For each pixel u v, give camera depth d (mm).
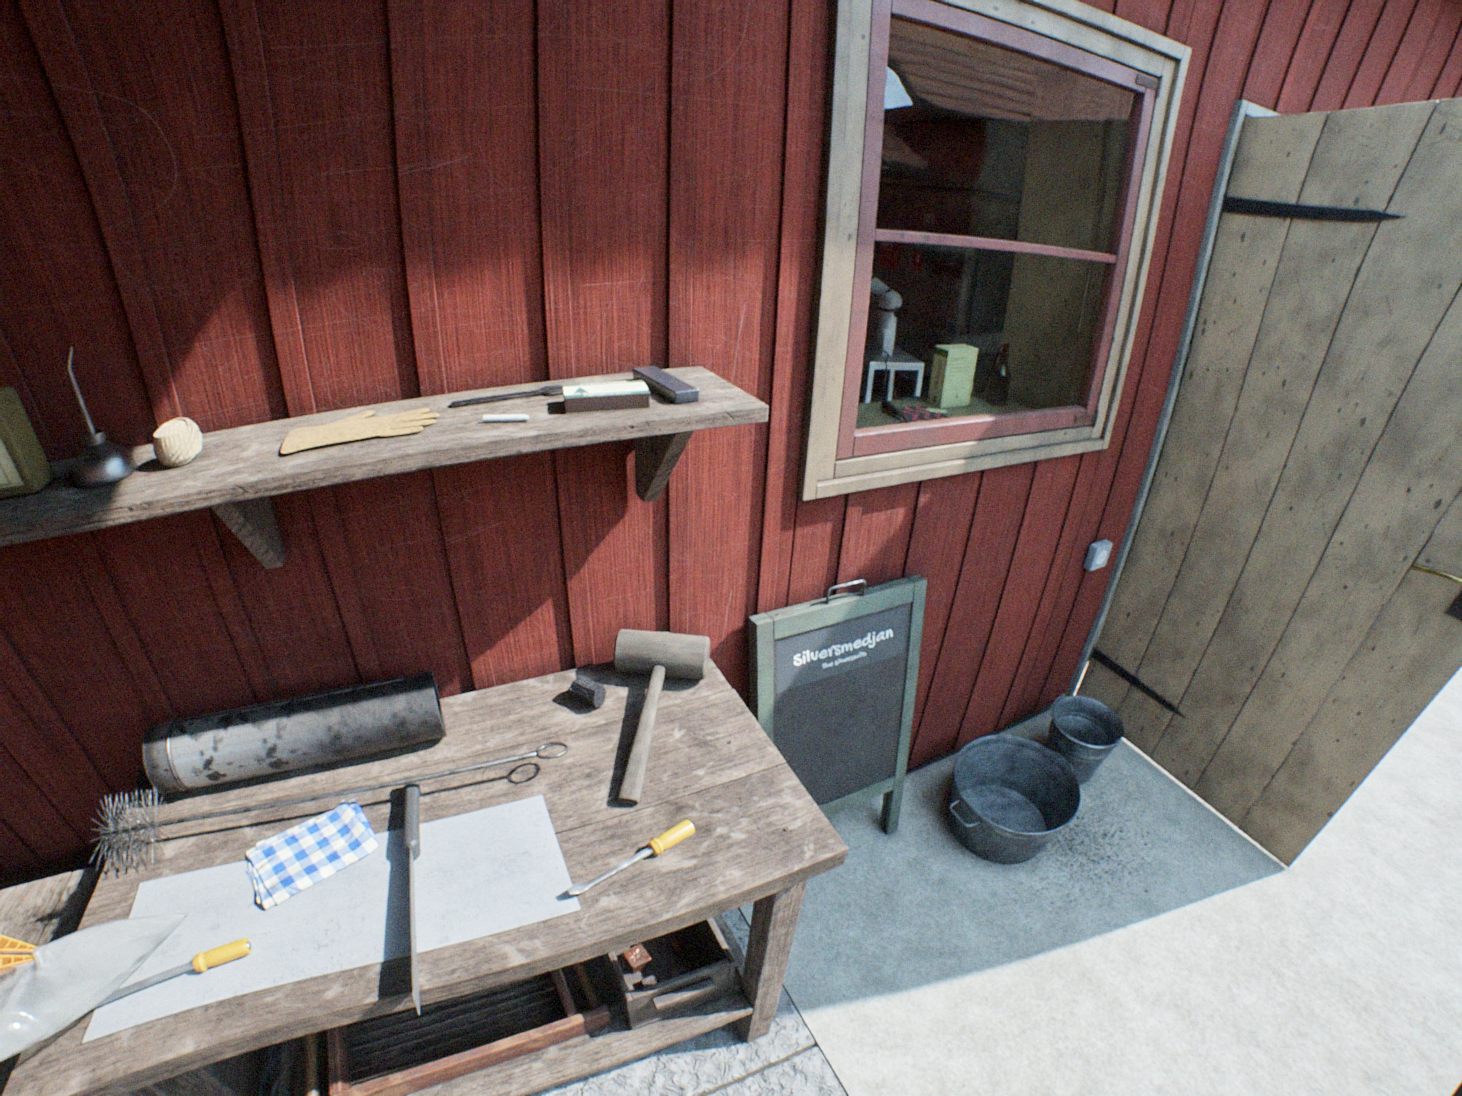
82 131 607
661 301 1039
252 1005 644
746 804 993
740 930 1566
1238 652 1688
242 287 772
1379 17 1412
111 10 577
